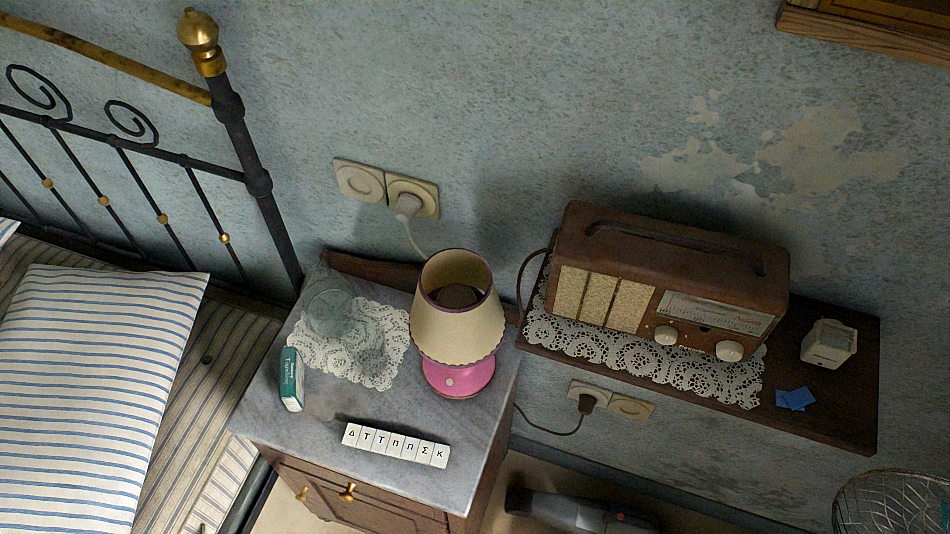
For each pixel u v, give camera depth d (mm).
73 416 1171
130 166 1164
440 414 1118
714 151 770
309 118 973
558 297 840
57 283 1338
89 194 1440
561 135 833
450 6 732
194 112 1058
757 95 692
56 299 1309
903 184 718
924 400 1023
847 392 842
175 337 1296
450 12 738
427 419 1113
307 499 1493
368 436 1074
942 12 544
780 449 1317
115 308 1299
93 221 1553
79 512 1099
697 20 647
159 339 1276
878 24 570
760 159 758
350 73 869
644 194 867
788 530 1634
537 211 970
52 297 1312
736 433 1324
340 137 985
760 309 745
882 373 1004
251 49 895
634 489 1761
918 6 547
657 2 646
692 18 647
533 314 900
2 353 1251
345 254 1235
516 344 883
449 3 729
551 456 1768
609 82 743
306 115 970
